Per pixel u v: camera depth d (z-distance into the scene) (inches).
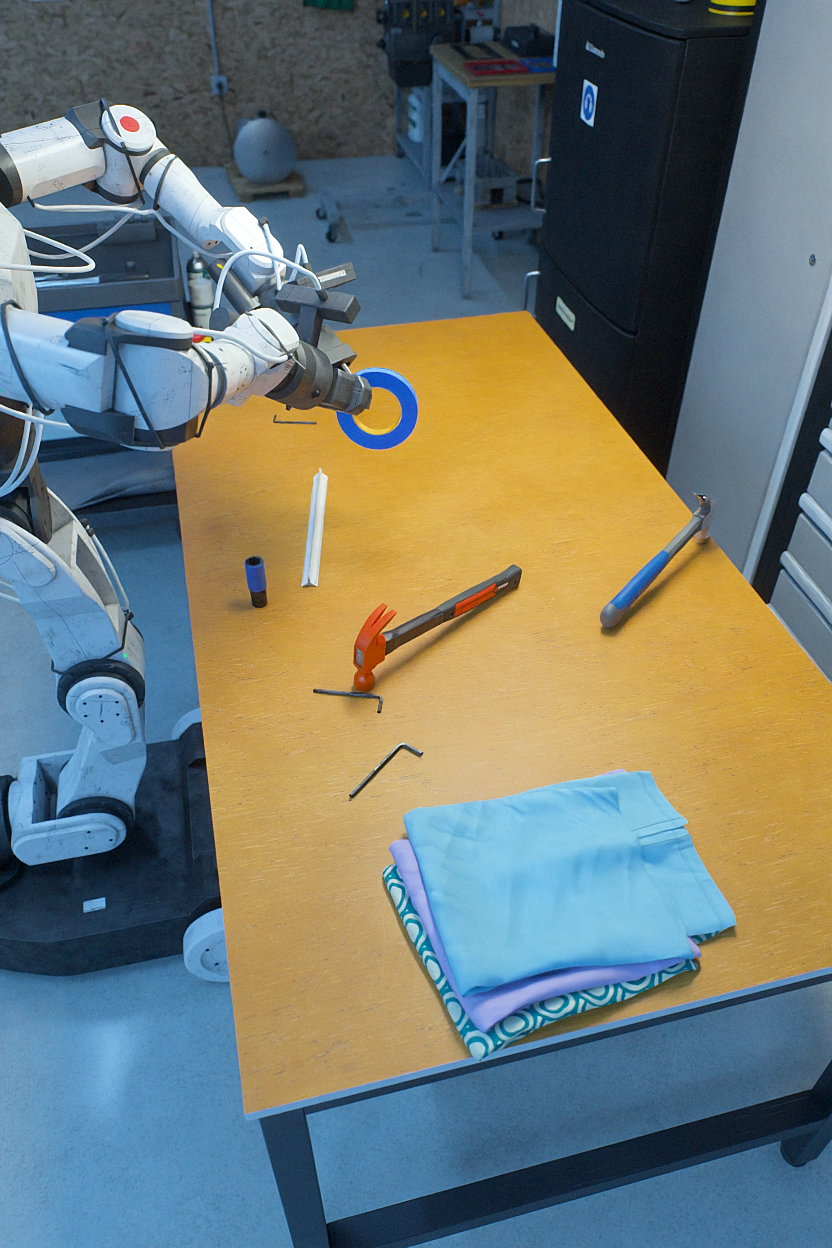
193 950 69.03
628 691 53.45
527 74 148.29
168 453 118.59
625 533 64.70
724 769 49.21
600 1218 61.26
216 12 209.38
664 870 44.02
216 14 209.62
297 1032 38.87
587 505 67.21
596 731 51.19
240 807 47.42
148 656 100.74
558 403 78.27
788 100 75.98
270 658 55.49
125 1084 67.60
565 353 112.63
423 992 40.15
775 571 87.78
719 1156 57.21
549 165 111.15
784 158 77.57
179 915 70.24
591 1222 61.09
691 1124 57.28
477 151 192.06
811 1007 71.80
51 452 119.31
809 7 71.89
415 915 42.11
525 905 42.26
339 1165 63.62
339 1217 61.32
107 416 37.42
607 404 104.84
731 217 86.54
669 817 46.22
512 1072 68.20
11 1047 69.58
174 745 82.65
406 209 206.35
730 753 50.02
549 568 61.82
